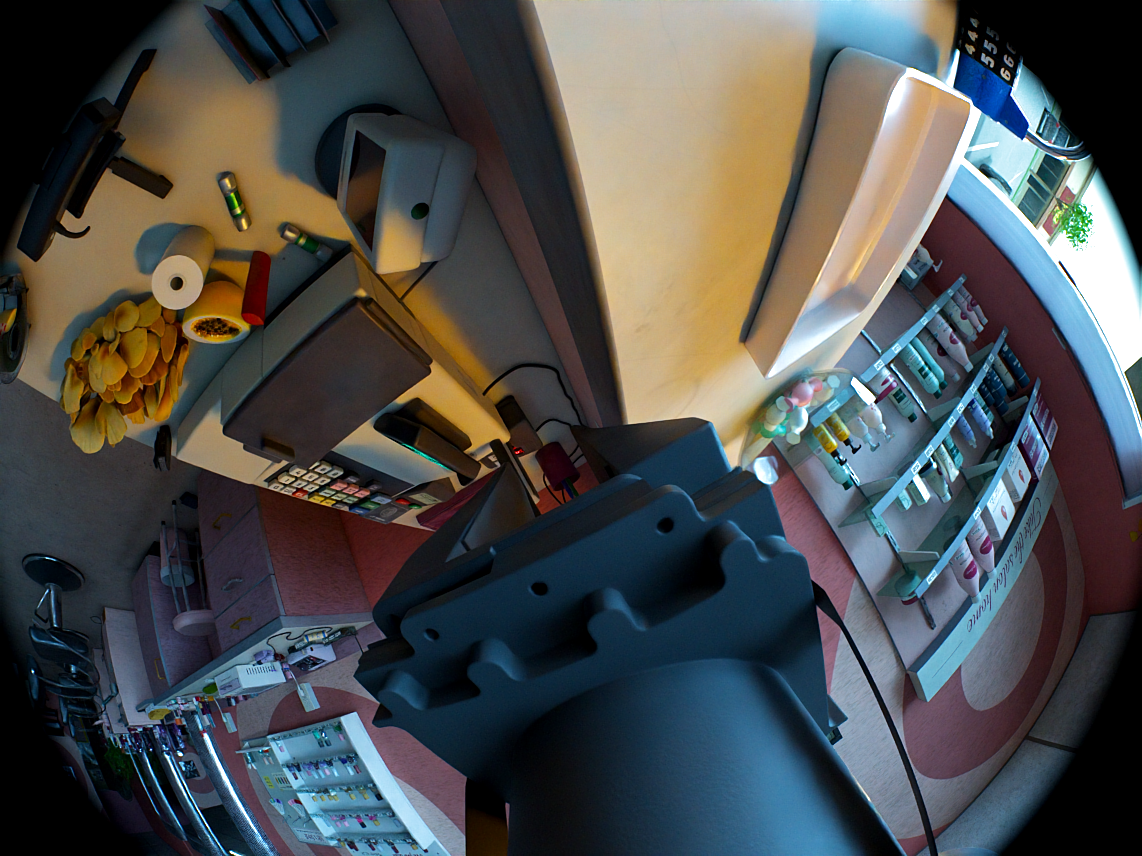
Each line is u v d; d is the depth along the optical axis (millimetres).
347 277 248
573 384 658
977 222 592
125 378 159
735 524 51
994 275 683
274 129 144
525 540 63
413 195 155
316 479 420
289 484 407
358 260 266
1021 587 583
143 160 76
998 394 694
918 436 894
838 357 295
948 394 895
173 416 262
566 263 75
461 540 78
